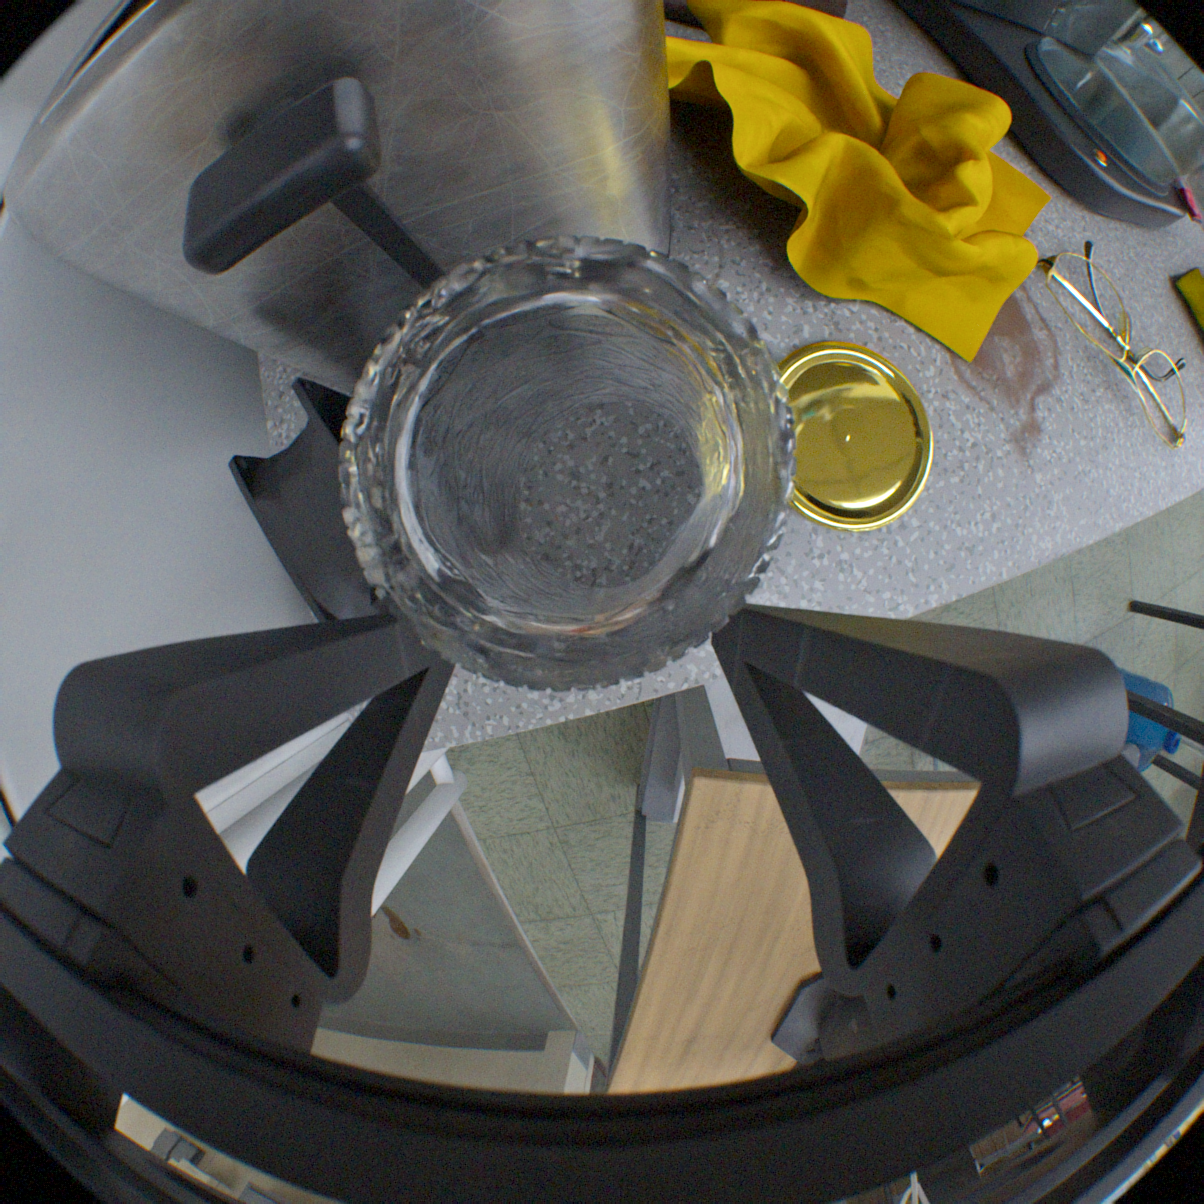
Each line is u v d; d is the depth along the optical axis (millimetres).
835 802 66
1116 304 161
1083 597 1011
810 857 65
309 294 102
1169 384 161
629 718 1160
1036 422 180
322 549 136
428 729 89
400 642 78
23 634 85
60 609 104
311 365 144
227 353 215
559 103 69
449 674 100
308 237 81
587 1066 1245
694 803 308
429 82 53
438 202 88
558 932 1259
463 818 1231
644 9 53
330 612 140
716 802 307
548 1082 1088
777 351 191
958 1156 117
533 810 1212
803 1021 317
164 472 166
